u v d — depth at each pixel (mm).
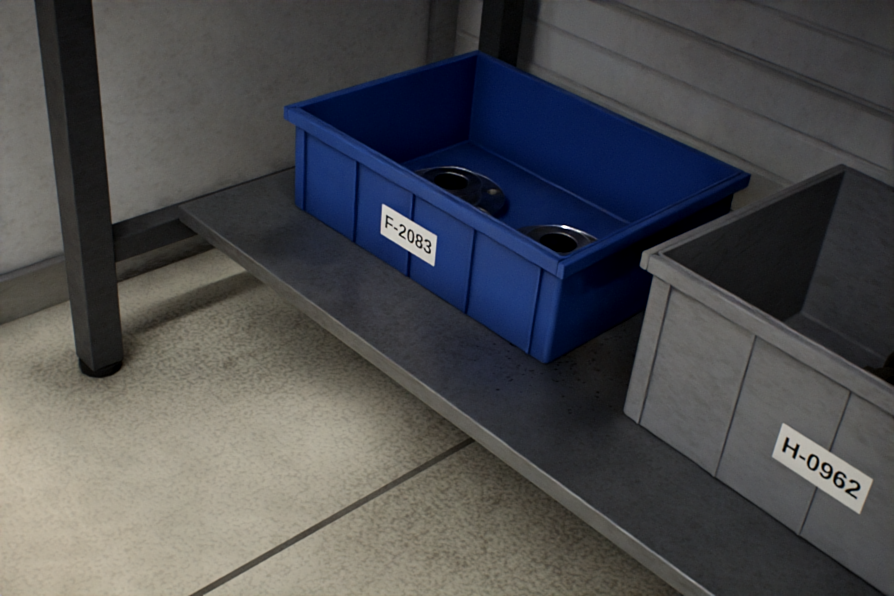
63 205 1207
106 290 1265
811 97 1315
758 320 878
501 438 997
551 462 977
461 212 1087
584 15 1515
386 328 1118
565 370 1087
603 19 1494
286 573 1100
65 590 1059
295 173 1277
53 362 1334
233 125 1505
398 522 1169
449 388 1049
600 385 1072
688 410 976
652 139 1259
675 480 972
